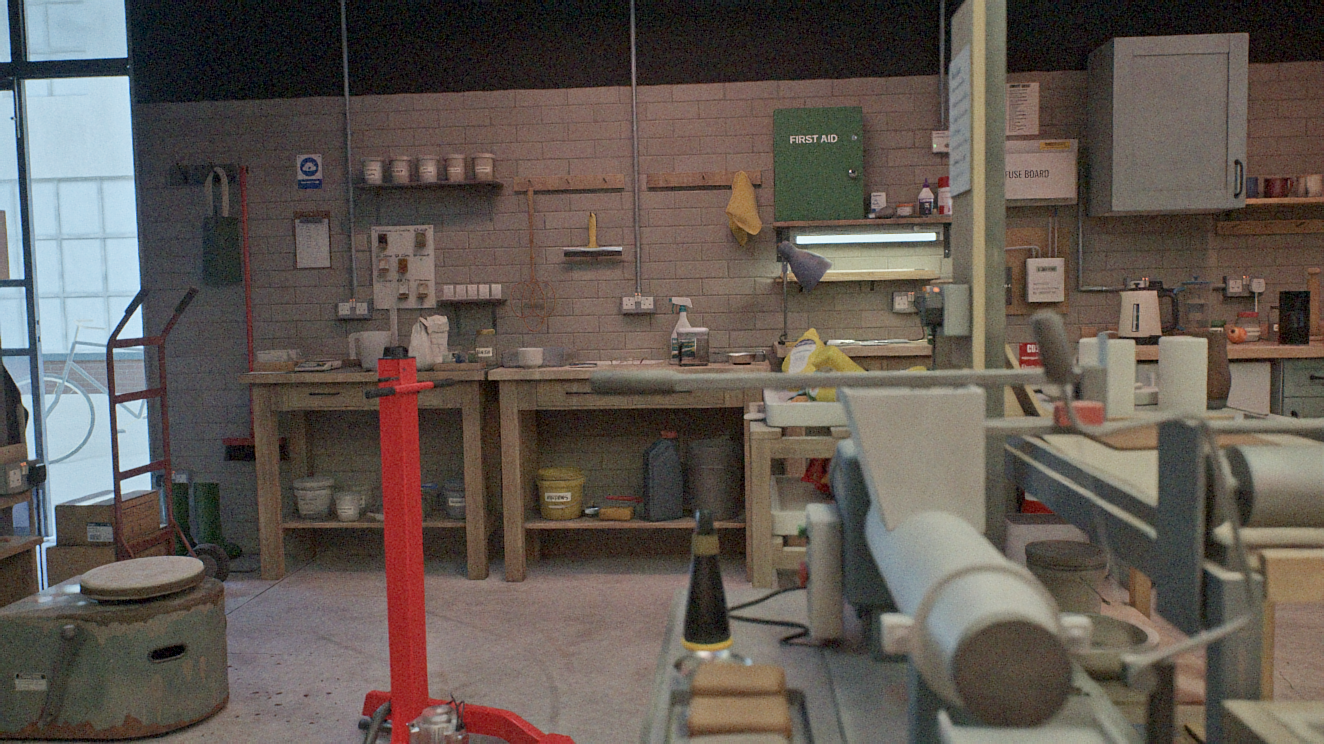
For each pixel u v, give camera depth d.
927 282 4.490
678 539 4.649
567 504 4.341
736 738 1.062
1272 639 2.265
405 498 2.477
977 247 1.752
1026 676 0.875
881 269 4.501
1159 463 1.187
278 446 4.368
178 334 4.752
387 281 4.651
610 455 4.645
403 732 2.527
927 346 4.024
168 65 4.668
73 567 3.852
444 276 4.643
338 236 4.666
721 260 4.548
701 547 1.548
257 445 4.309
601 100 4.538
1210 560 1.118
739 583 4.157
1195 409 2.241
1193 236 4.396
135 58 4.677
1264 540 1.190
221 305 4.728
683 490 4.632
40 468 3.229
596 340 4.613
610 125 4.543
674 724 1.274
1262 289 4.321
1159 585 1.192
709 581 1.546
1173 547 1.152
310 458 4.687
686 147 4.525
